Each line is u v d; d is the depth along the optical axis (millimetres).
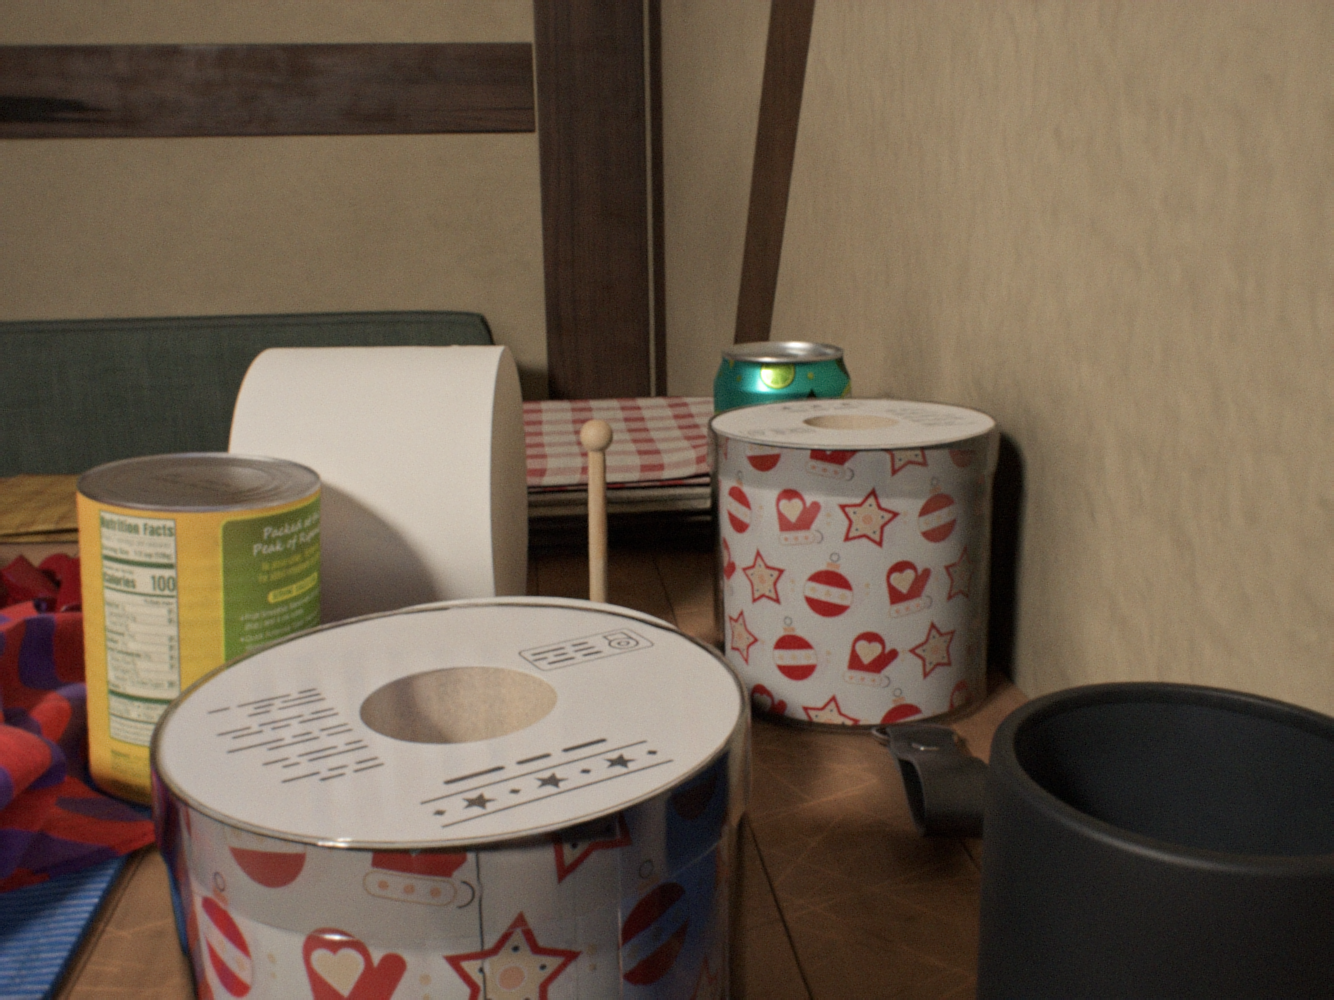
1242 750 276
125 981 335
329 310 1783
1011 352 504
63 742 439
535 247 1795
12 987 327
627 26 1736
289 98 1708
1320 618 314
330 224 1755
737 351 644
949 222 569
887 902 365
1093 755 282
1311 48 307
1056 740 277
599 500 485
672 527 700
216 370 1471
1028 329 486
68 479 841
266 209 1740
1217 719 278
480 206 1772
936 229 587
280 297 1771
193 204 1728
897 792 428
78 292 1738
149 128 1697
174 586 398
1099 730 281
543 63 1735
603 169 1778
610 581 647
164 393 1468
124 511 394
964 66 542
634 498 682
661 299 1720
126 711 411
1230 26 341
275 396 487
